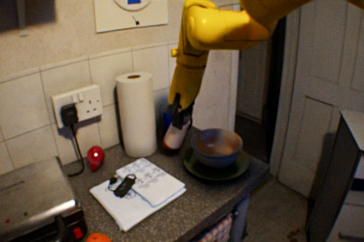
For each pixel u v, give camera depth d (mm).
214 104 1126
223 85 1128
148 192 590
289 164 1884
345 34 1250
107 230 497
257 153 2433
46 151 660
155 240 477
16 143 589
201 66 561
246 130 2879
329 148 1551
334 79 1412
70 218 430
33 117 606
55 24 578
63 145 694
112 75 739
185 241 509
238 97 3135
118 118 801
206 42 420
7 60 519
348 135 996
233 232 807
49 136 655
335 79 1406
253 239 1504
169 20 822
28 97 581
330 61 1401
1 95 527
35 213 391
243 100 3091
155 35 805
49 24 567
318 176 1675
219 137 757
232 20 423
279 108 1881
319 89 1513
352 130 941
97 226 506
